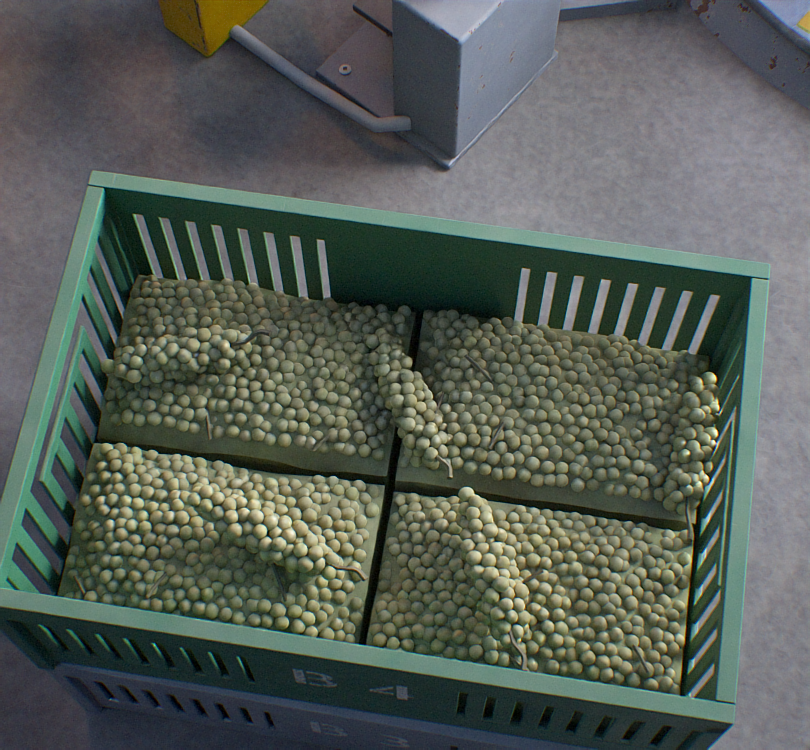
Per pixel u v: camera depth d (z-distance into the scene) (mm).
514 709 1399
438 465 1416
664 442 1420
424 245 1392
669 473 1414
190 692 1465
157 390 1434
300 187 1938
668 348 1846
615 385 1427
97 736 1677
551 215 1918
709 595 1336
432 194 1932
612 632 1342
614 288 1415
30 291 1886
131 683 1478
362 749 1636
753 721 1674
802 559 1743
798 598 1726
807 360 1837
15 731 1680
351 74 1986
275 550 1335
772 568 1740
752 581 1734
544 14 1863
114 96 1993
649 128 1964
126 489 1407
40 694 1696
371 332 1464
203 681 1433
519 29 1827
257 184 1940
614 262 1363
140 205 1411
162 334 1464
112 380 1468
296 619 1358
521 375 1435
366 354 1453
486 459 1413
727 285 1368
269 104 1985
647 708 1204
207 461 1443
